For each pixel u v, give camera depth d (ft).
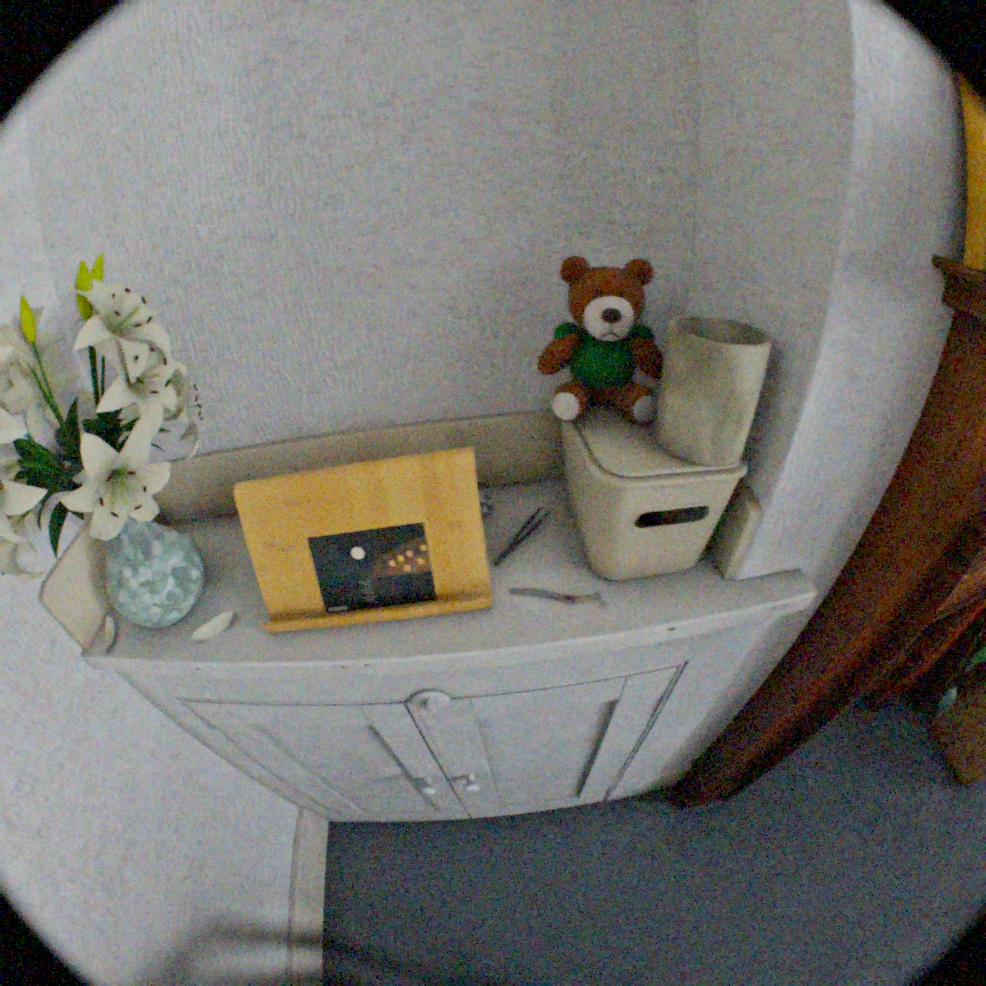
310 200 1.194
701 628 1.381
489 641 1.345
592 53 0.947
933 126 0.467
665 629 1.349
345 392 1.677
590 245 1.404
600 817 3.201
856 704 3.580
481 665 1.361
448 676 1.538
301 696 1.580
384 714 1.715
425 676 1.525
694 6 0.786
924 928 1.445
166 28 0.605
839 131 0.579
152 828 1.337
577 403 1.322
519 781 2.647
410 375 1.666
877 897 1.960
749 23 0.633
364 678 1.508
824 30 0.429
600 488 1.238
